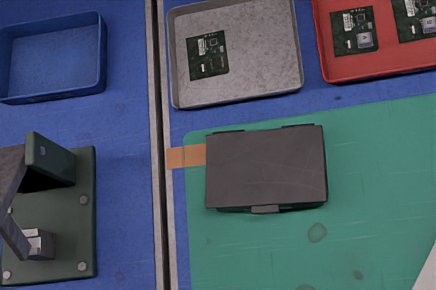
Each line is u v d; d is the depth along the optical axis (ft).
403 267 1.979
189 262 2.174
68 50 2.588
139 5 2.583
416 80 2.171
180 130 2.348
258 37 2.374
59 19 2.560
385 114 2.154
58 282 2.280
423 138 2.093
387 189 2.070
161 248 2.225
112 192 2.340
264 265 2.096
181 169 2.296
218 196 2.114
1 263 2.324
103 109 2.467
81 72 2.536
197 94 2.364
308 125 2.114
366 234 2.042
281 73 2.300
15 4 2.761
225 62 2.371
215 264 2.141
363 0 2.308
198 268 2.152
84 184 2.337
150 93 2.442
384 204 2.057
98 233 2.301
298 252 2.080
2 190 1.953
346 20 2.294
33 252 2.157
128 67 2.500
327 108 2.223
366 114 2.172
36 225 2.335
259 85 2.308
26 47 2.651
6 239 1.930
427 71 2.171
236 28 2.412
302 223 2.108
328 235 2.073
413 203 2.034
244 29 2.401
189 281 2.153
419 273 1.961
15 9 2.752
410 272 1.969
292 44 2.327
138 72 2.480
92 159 2.369
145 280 2.195
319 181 2.040
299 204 2.054
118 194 2.330
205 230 2.190
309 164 2.067
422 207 2.023
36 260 2.277
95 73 2.516
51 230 2.312
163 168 2.378
